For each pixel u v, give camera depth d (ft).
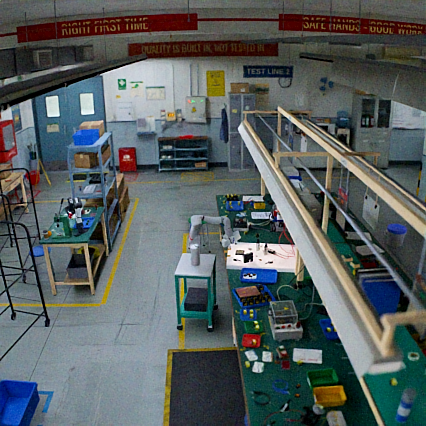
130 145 32.935
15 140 27.710
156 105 31.848
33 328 14.881
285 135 31.597
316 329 10.993
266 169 12.614
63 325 15.125
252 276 13.573
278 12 18.366
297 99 32.213
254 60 30.789
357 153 11.977
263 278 13.459
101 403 11.664
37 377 12.521
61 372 12.805
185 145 33.133
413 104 13.831
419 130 33.599
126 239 21.923
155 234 22.456
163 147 32.320
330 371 9.311
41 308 16.096
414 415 6.702
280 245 15.308
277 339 10.627
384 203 26.292
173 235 22.321
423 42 5.838
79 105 31.925
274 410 8.464
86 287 17.609
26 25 17.853
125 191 25.462
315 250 7.550
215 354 13.748
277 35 30.247
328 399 8.667
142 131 32.518
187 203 26.595
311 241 7.884
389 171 32.849
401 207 7.590
